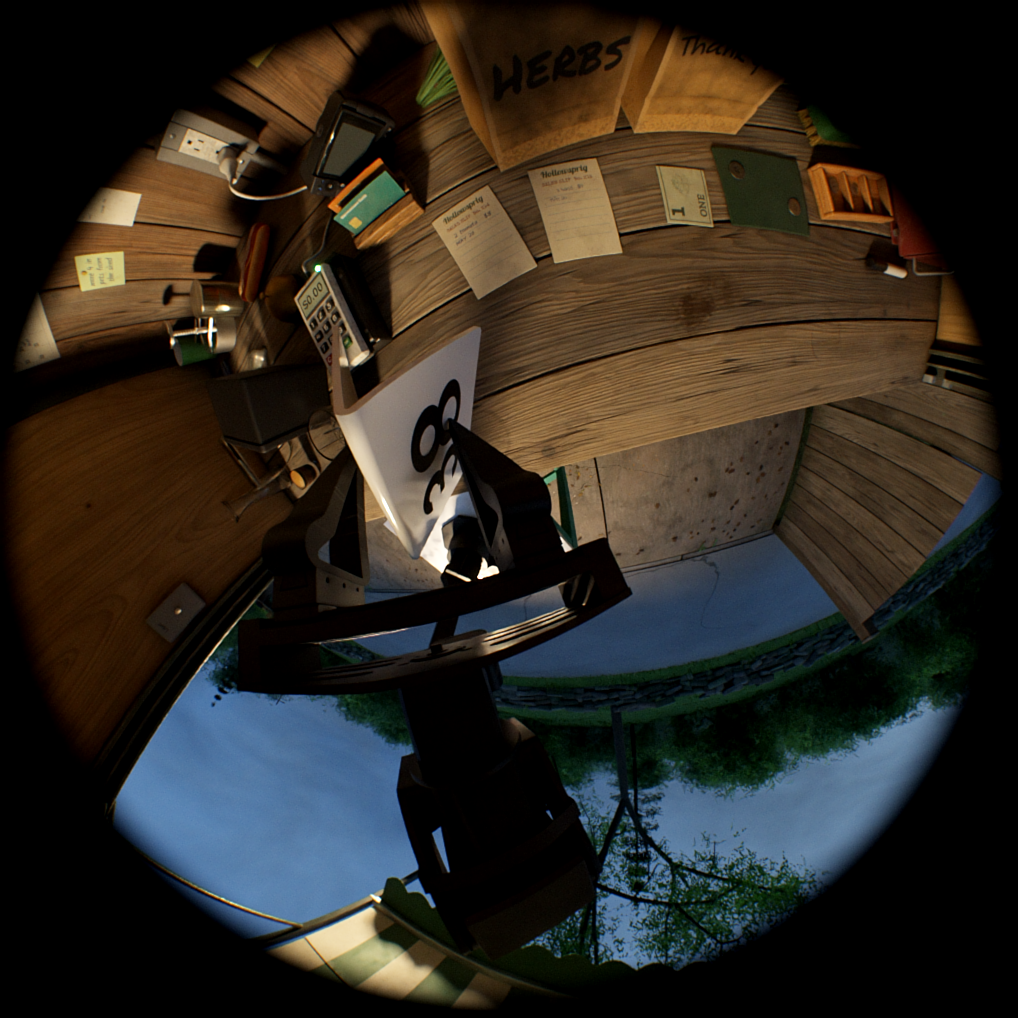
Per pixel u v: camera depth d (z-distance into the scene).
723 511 1.179
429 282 0.211
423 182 0.128
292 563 0.055
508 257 0.184
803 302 0.105
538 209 0.144
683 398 0.239
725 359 0.193
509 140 0.078
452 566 0.555
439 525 0.656
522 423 0.308
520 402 0.291
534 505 0.075
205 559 0.280
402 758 0.056
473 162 0.111
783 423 0.760
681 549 1.431
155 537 0.182
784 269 0.095
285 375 0.220
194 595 0.226
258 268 0.167
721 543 1.329
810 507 0.764
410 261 0.194
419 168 0.115
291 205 0.121
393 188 0.113
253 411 0.192
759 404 0.207
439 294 0.220
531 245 0.173
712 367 0.205
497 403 0.297
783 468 0.893
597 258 0.169
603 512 1.404
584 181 0.113
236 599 0.321
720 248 0.117
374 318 0.224
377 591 2.712
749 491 1.050
